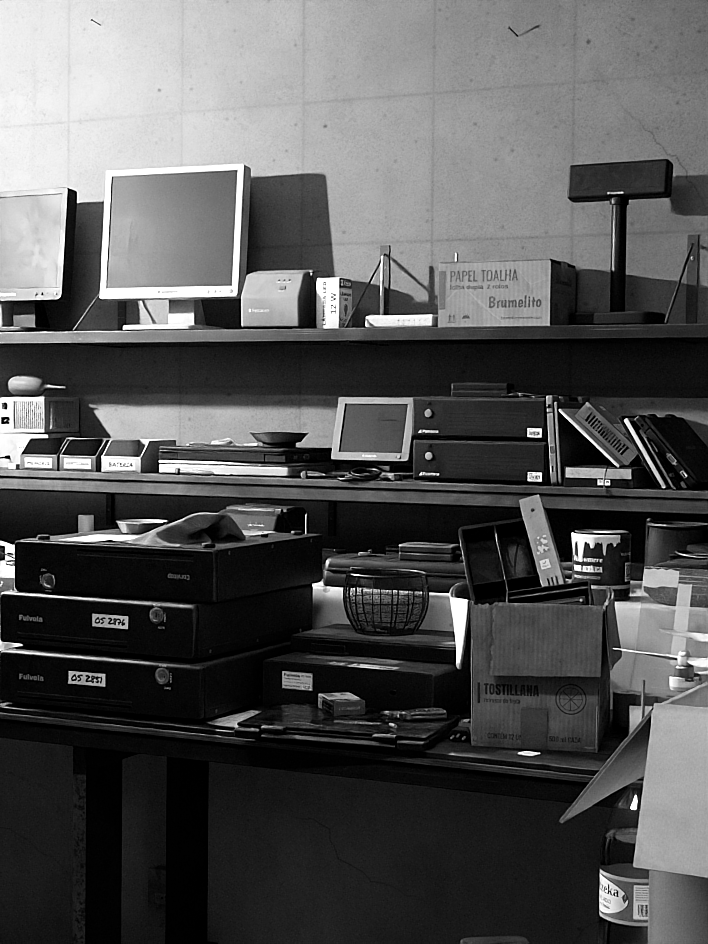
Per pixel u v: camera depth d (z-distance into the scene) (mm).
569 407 3490
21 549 3004
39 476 3946
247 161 4024
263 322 3782
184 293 3937
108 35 4182
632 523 3643
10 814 3608
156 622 2862
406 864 3211
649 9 3595
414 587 3175
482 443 3498
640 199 3615
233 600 2944
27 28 4286
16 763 3598
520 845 3110
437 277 3822
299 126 3962
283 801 3322
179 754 2823
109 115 4188
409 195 3846
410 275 3850
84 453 4038
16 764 3598
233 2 4028
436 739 2680
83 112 4220
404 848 3212
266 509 3534
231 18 4032
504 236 3750
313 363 3963
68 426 4191
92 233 4219
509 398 3472
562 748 2646
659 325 3382
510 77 3733
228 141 4045
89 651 2972
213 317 4076
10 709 2965
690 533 3163
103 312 4212
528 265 3520
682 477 3320
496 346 3765
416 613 3072
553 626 2626
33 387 4172
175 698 2839
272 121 3992
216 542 3005
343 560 3283
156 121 4130
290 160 3974
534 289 3516
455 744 2684
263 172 4006
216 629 2895
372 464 3811
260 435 3826
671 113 3581
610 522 3664
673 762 1676
